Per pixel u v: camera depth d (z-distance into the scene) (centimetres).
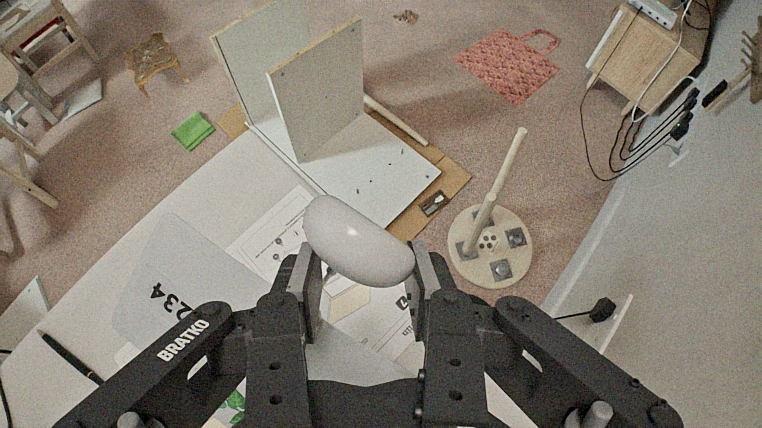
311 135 115.4
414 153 124.4
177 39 156.7
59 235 110.3
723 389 23.7
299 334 7.6
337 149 124.6
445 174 122.9
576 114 138.3
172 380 6.8
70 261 106.1
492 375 9.5
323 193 117.2
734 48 75.4
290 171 40.4
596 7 179.5
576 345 7.5
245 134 42.6
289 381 6.2
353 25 91.5
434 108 136.3
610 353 50.0
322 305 34.0
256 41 102.3
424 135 130.5
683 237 52.1
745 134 48.1
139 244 36.2
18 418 26.1
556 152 129.2
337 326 33.2
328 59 94.4
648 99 119.6
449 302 9.5
